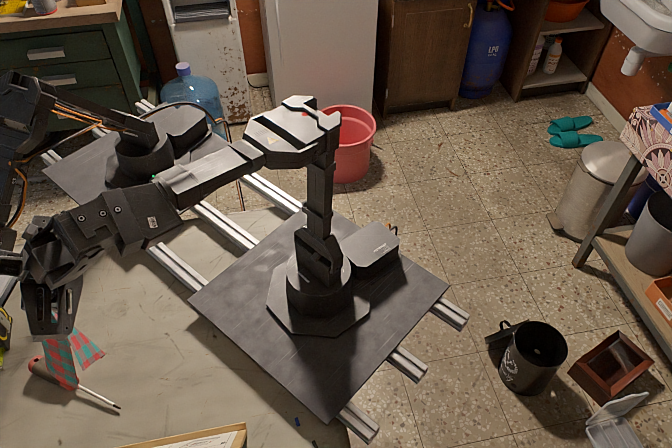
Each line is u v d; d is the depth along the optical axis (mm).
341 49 2334
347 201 2406
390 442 1695
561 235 2267
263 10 2302
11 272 562
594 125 2765
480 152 2627
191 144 1349
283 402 946
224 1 2376
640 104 2556
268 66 2632
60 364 756
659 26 1841
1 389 964
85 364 718
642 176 1967
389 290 1061
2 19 1837
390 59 2507
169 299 1092
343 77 2445
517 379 1743
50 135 2600
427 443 1693
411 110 2843
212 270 1141
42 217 633
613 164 1983
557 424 1731
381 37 2581
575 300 2049
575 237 2226
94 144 1365
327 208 856
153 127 1201
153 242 574
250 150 658
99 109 1071
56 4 1908
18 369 990
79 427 918
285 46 2269
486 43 2638
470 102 2903
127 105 2218
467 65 2757
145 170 1241
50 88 940
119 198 556
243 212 1254
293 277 983
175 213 583
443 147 2653
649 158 1589
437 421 1739
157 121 1427
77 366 994
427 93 2703
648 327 1772
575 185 2111
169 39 2710
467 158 2598
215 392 959
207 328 1046
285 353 970
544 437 1704
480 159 2592
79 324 1054
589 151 2050
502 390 1809
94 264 1153
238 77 2561
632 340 1933
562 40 3034
